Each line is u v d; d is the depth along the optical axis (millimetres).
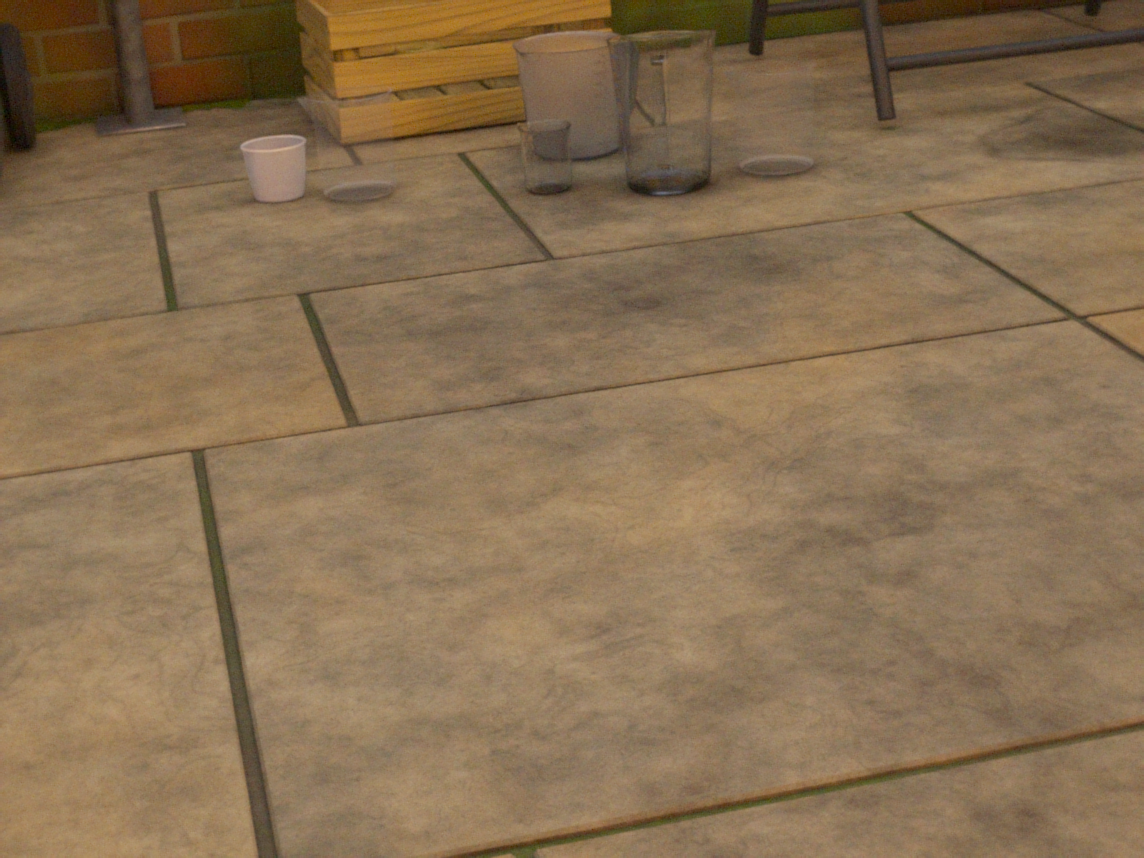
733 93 3189
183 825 1253
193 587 1583
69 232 2662
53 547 1678
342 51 2979
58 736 1372
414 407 1937
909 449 1746
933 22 3641
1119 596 1455
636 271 2308
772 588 1508
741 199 2575
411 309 2234
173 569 1618
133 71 3242
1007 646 1396
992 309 2089
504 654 1438
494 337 2120
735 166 2740
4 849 1241
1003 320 2054
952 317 2074
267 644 1480
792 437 1791
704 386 1931
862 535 1586
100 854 1228
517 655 1435
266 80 3415
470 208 2628
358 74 2989
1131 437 1735
